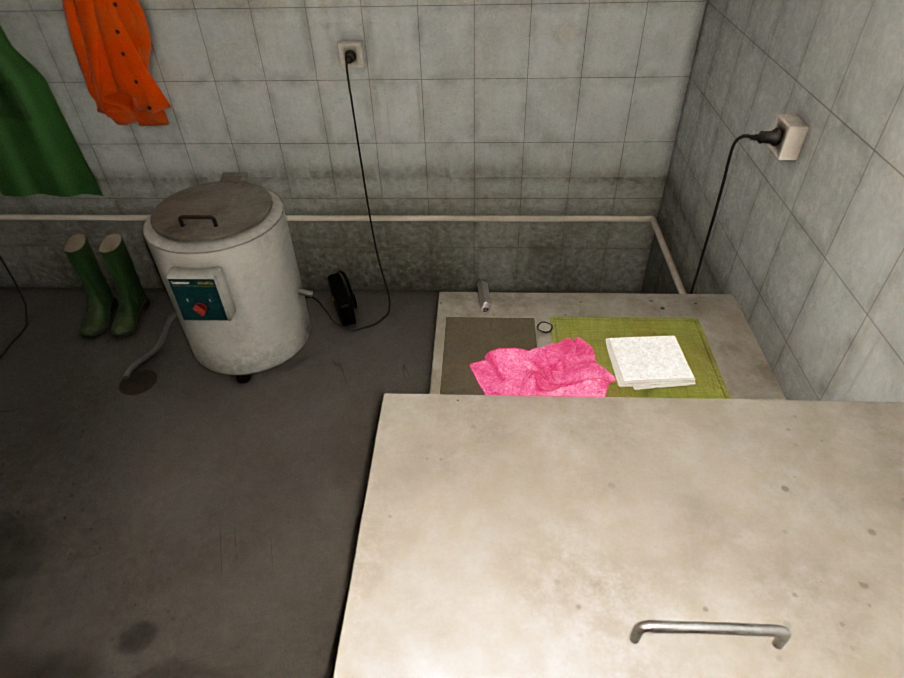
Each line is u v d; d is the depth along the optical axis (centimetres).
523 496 84.0
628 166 248.6
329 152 250.3
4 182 258.7
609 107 233.1
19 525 202.3
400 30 218.3
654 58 220.8
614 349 135.9
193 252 204.5
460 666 67.6
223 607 179.7
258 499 207.7
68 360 263.3
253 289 220.4
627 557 76.9
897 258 110.9
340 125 242.5
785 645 68.5
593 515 81.5
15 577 188.5
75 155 250.7
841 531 78.9
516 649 68.8
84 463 221.1
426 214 267.5
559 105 233.4
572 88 229.0
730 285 185.3
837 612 71.2
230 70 230.2
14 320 285.3
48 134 244.6
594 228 268.4
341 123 241.9
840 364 128.1
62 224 279.3
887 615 70.8
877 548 77.1
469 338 141.1
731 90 186.4
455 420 94.7
